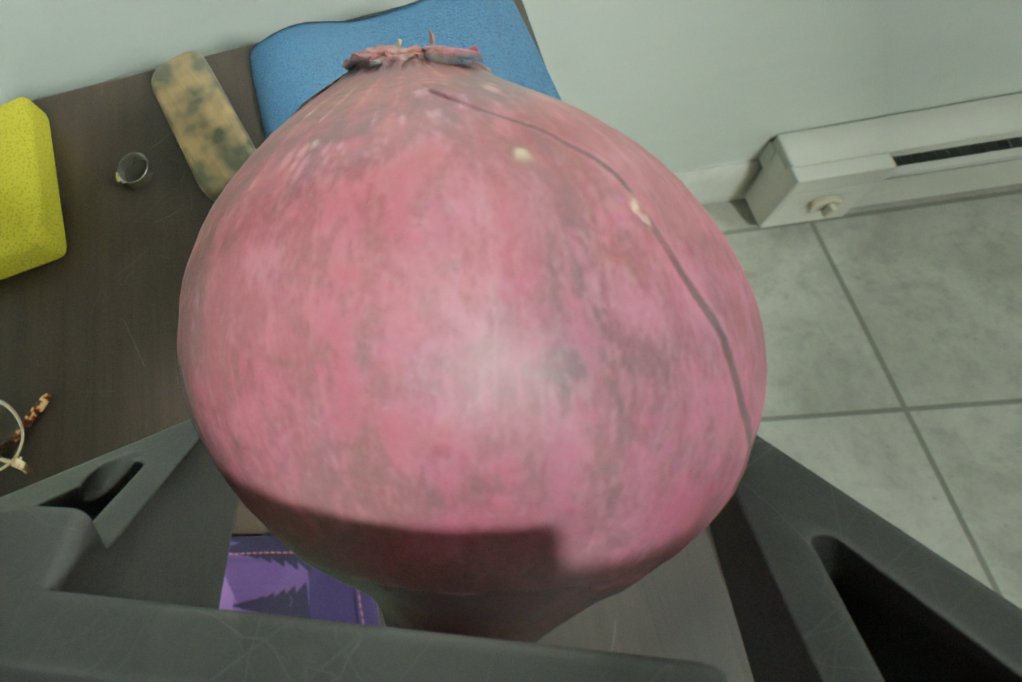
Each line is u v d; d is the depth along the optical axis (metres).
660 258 0.076
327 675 0.060
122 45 0.666
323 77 0.409
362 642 0.062
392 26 0.426
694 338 0.074
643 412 0.071
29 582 0.076
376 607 0.308
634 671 0.055
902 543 0.079
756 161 0.922
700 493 0.074
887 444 0.845
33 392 0.415
